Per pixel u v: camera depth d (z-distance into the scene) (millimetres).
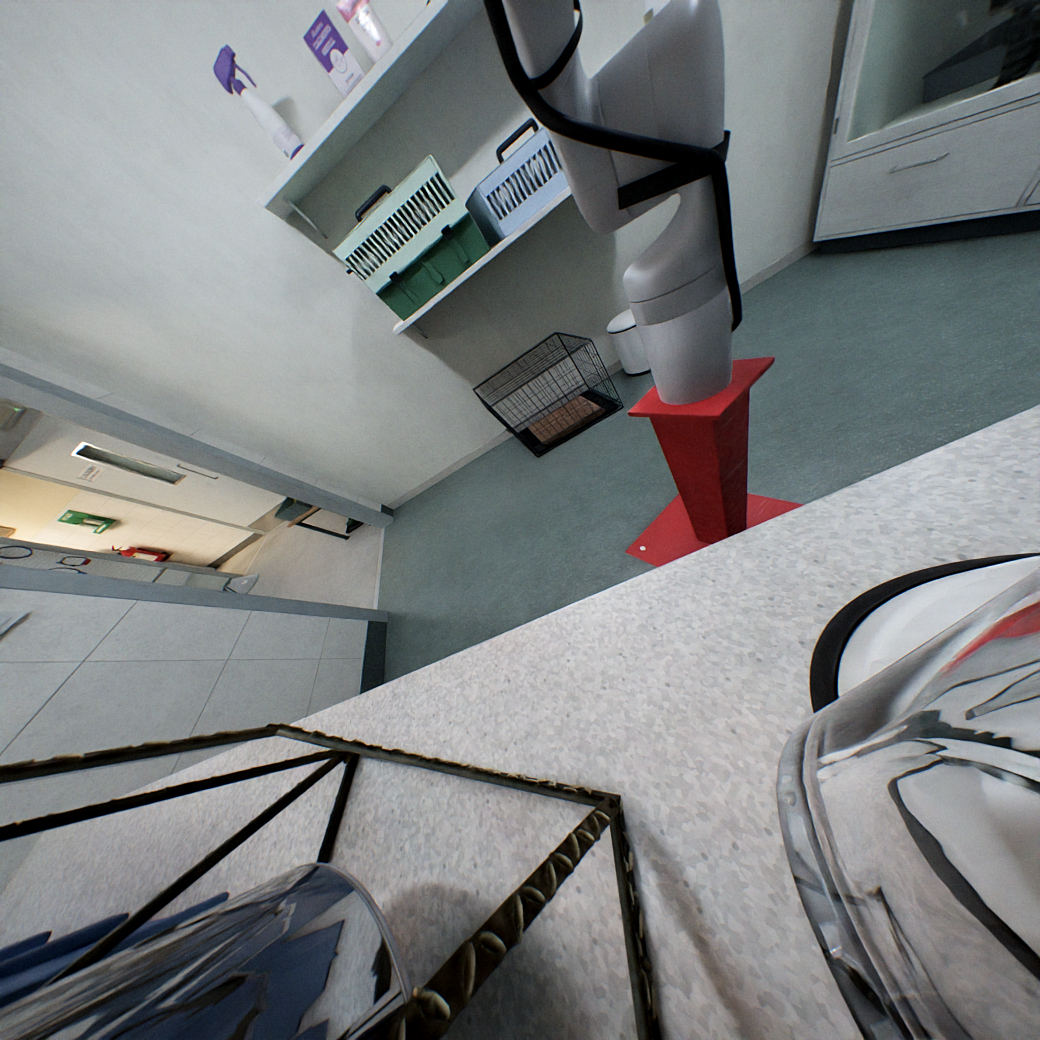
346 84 828
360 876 161
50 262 1002
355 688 1204
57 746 654
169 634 912
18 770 72
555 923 115
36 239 959
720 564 163
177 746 93
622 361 1711
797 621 133
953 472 137
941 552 123
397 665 1325
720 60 172
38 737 645
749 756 116
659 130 189
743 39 1008
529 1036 103
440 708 198
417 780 176
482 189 945
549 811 137
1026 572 80
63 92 790
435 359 1567
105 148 867
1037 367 793
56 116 812
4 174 859
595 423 1665
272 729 111
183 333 1230
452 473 2232
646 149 190
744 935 94
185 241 1041
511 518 1545
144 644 859
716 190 209
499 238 1091
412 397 1698
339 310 1302
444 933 130
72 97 798
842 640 115
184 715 820
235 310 1215
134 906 229
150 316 1165
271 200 907
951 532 125
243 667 988
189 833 246
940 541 125
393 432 1843
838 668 113
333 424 1703
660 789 123
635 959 81
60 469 2706
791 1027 82
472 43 886
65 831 353
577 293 1493
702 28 160
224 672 944
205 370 1348
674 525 1039
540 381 1827
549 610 1101
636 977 78
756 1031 84
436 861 147
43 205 914
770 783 109
